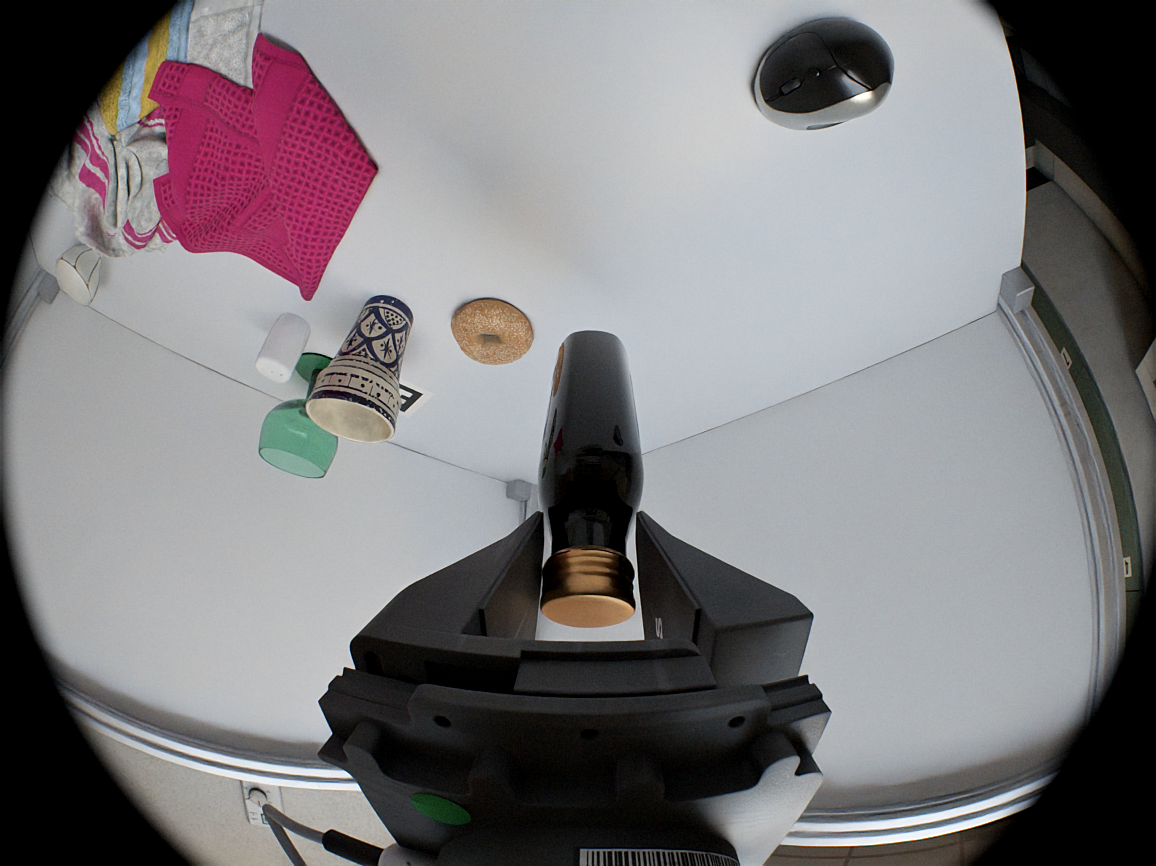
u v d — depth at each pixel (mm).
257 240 245
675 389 494
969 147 139
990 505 256
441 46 145
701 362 441
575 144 219
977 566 247
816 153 200
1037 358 213
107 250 152
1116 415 224
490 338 393
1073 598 125
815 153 201
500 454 688
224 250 235
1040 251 423
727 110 186
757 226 270
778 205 249
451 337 404
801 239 274
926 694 231
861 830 168
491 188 249
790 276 313
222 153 153
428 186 241
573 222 279
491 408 542
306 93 140
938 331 344
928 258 256
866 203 227
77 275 146
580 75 172
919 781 174
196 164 143
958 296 287
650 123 202
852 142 183
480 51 152
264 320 350
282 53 105
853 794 223
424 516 656
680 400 518
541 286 342
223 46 79
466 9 124
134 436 294
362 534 558
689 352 425
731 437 561
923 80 113
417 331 393
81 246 125
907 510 337
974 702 179
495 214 270
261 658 355
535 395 511
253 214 204
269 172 181
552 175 241
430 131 201
